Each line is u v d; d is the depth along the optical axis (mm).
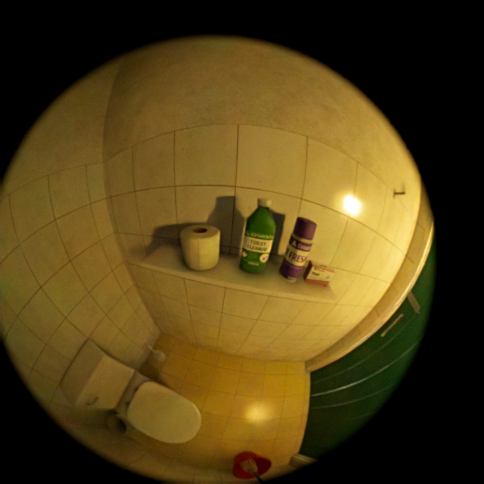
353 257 295
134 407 330
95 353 346
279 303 519
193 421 331
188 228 365
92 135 213
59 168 157
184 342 1183
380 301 279
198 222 424
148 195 413
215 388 792
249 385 797
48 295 217
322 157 191
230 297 579
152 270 640
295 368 854
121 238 586
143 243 553
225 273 357
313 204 279
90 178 336
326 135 141
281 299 503
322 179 228
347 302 395
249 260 339
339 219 263
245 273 358
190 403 440
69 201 275
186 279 596
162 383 785
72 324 327
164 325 1052
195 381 846
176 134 267
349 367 331
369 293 316
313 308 479
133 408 321
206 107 196
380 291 274
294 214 318
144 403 378
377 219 178
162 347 1114
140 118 228
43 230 181
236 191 336
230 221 392
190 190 369
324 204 264
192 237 312
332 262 343
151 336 1070
